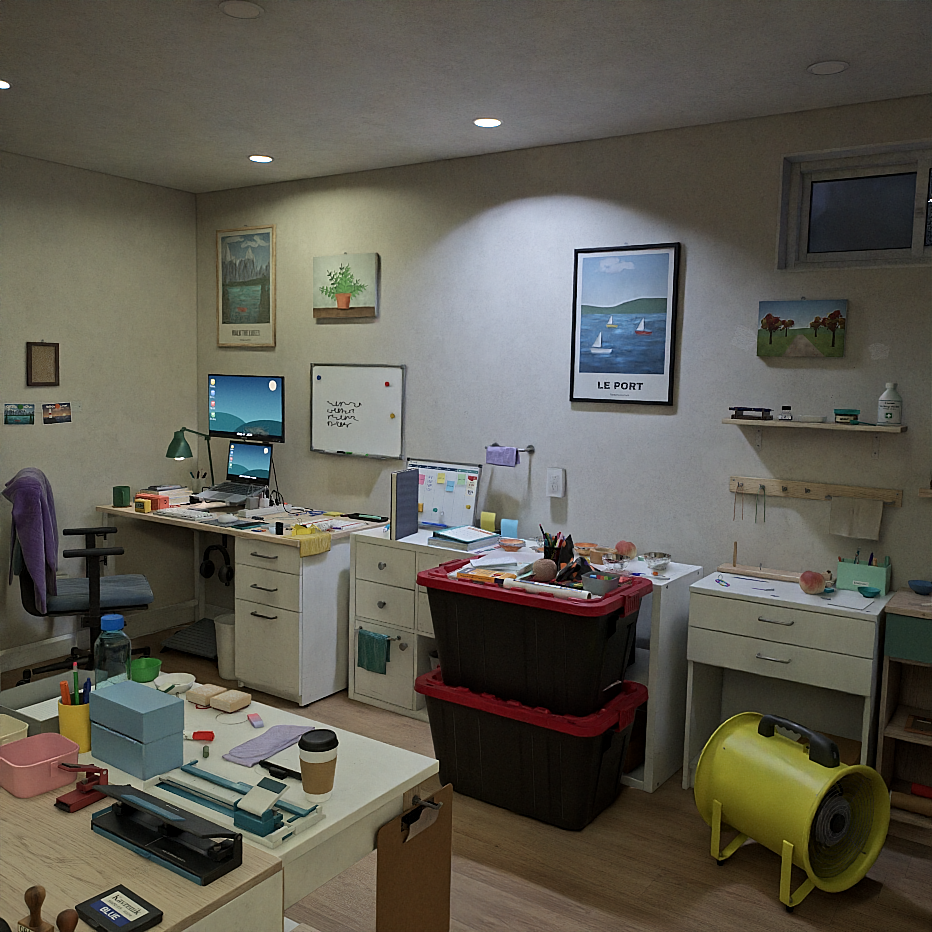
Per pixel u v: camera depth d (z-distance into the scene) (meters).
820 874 2.491
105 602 3.840
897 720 2.935
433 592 3.035
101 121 3.504
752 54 2.612
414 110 3.255
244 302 4.761
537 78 2.870
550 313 3.757
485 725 2.959
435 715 3.076
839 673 2.830
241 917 1.211
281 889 1.273
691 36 2.485
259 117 3.395
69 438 4.406
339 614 3.987
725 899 2.506
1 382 4.104
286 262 4.583
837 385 3.145
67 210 4.308
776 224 3.223
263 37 2.570
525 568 3.106
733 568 3.286
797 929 2.377
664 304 3.466
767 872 2.649
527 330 3.824
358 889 2.512
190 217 4.906
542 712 2.827
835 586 3.125
